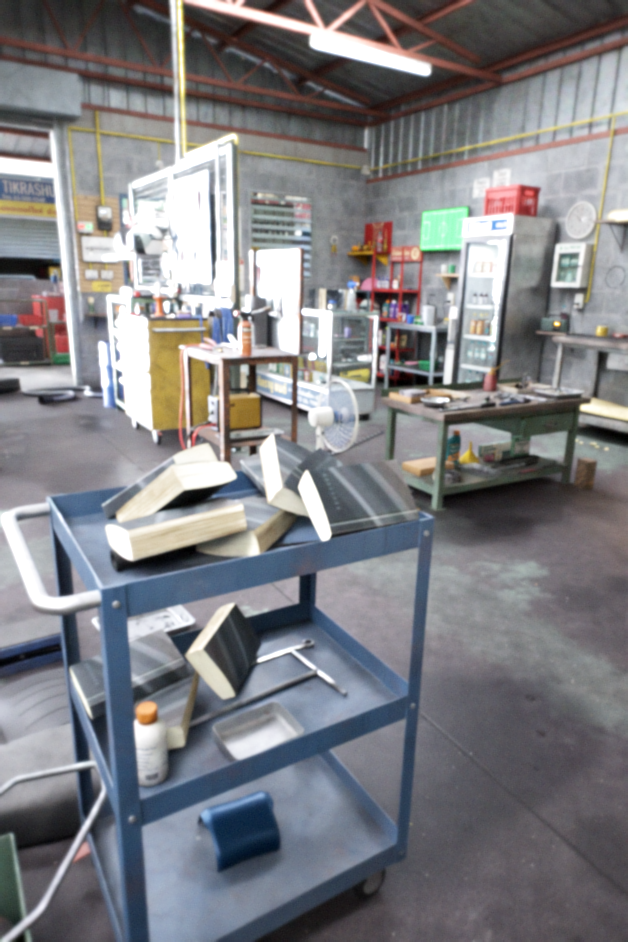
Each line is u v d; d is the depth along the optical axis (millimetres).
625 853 1408
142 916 956
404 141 7518
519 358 5989
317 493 970
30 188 9075
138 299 5118
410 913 1260
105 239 6671
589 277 5626
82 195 6505
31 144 8569
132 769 878
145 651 1170
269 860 1251
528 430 3731
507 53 5967
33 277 18640
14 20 5903
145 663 1145
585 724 1818
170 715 1059
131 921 948
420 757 1673
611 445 5067
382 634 2252
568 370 5941
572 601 2527
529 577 2726
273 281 3642
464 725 1799
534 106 5946
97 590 801
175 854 1259
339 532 959
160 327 4462
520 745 1727
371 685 1243
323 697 1204
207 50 6822
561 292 5893
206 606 2413
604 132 5343
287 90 7400
